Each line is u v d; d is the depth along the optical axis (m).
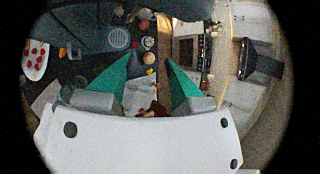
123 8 0.302
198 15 0.061
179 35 1.533
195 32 1.225
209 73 1.735
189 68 1.557
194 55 1.327
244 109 0.907
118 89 0.053
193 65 1.406
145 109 0.634
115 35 0.320
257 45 0.616
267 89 0.581
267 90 0.581
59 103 0.090
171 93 0.084
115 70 0.060
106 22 0.068
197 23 1.117
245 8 0.397
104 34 0.107
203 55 1.238
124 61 0.074
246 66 0.739
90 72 0.314
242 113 0.945
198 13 0.058
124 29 0.340
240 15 0.551
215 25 1.109
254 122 0.803
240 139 1.062
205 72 1.456
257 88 0.667
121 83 0.061
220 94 1.591
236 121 1.054
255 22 0.380
